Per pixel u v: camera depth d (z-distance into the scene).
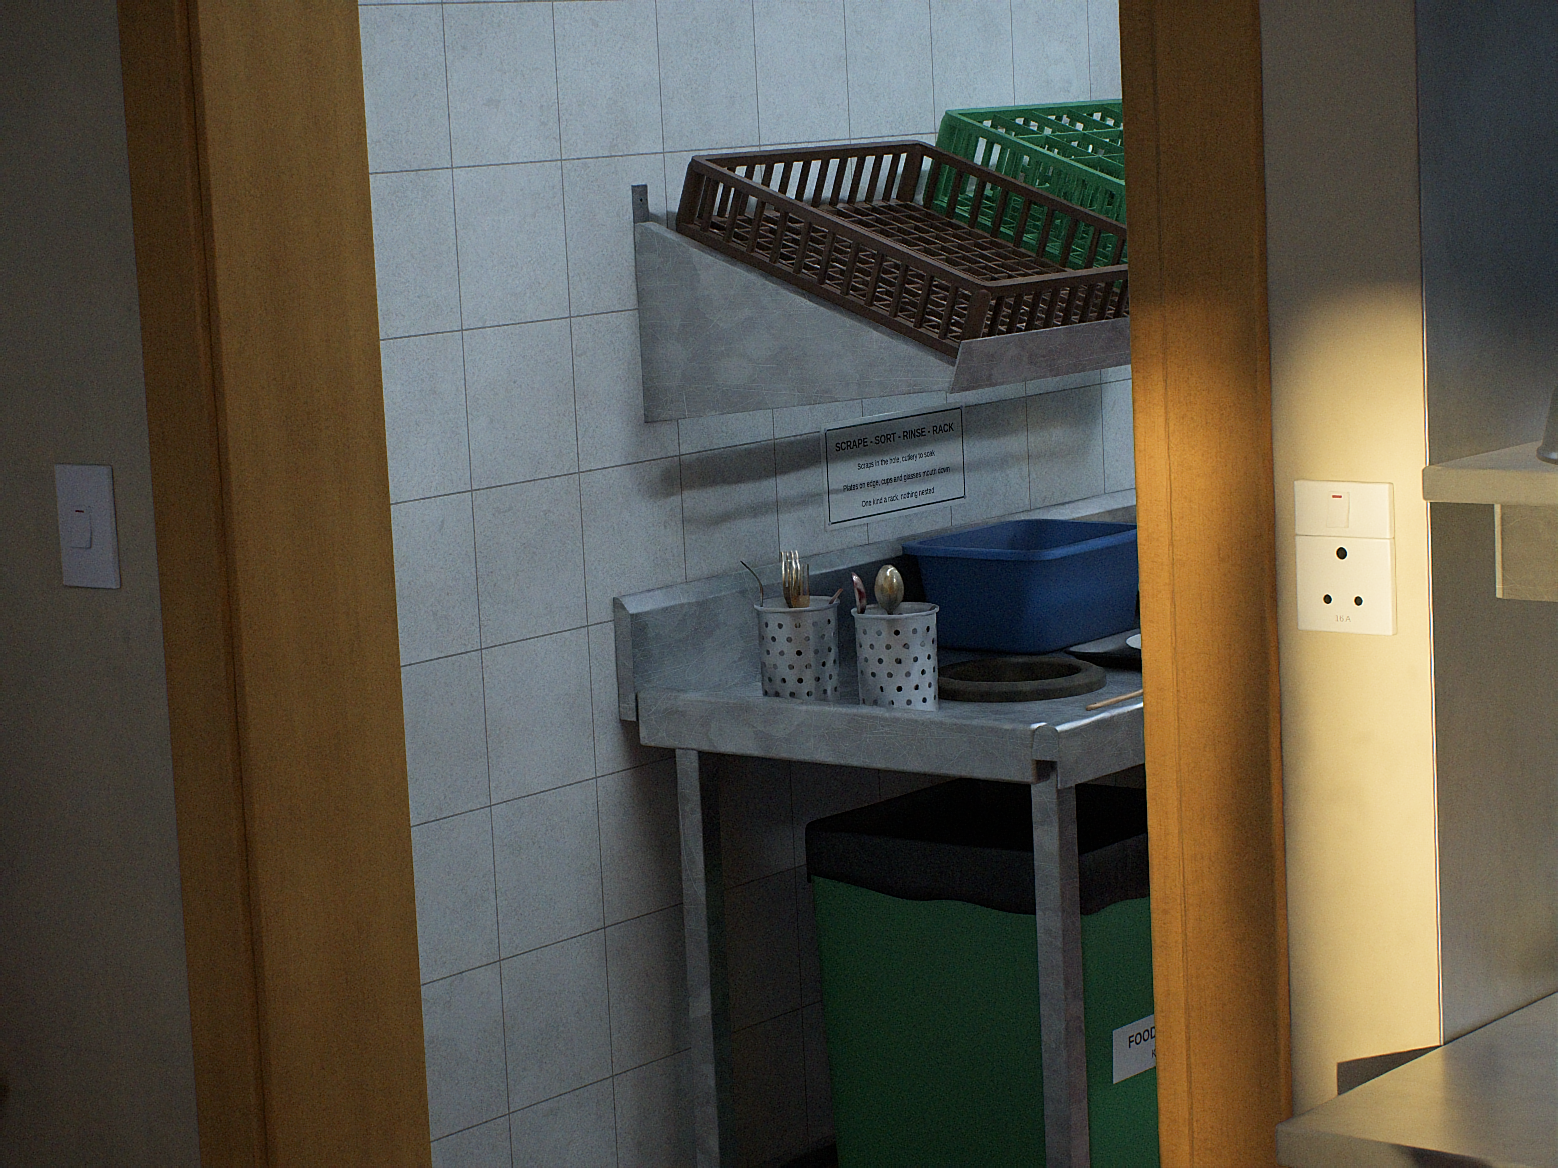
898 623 4.642
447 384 4.552
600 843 4.817
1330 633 2.680
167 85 3.353
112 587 3.506
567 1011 4.783
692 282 4.757
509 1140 4.709
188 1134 3.563
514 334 4.642
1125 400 5.723
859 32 5.158
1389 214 2.603
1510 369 2.694
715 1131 4.895
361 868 3.551
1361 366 2.634
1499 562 2.597
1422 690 2.639
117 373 3.475
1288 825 2.726
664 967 4.930
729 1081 4.908
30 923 3.670
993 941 4.702
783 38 5.028
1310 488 2.662
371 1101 3.578
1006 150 5.317
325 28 3.460
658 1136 4.938
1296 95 2.636
